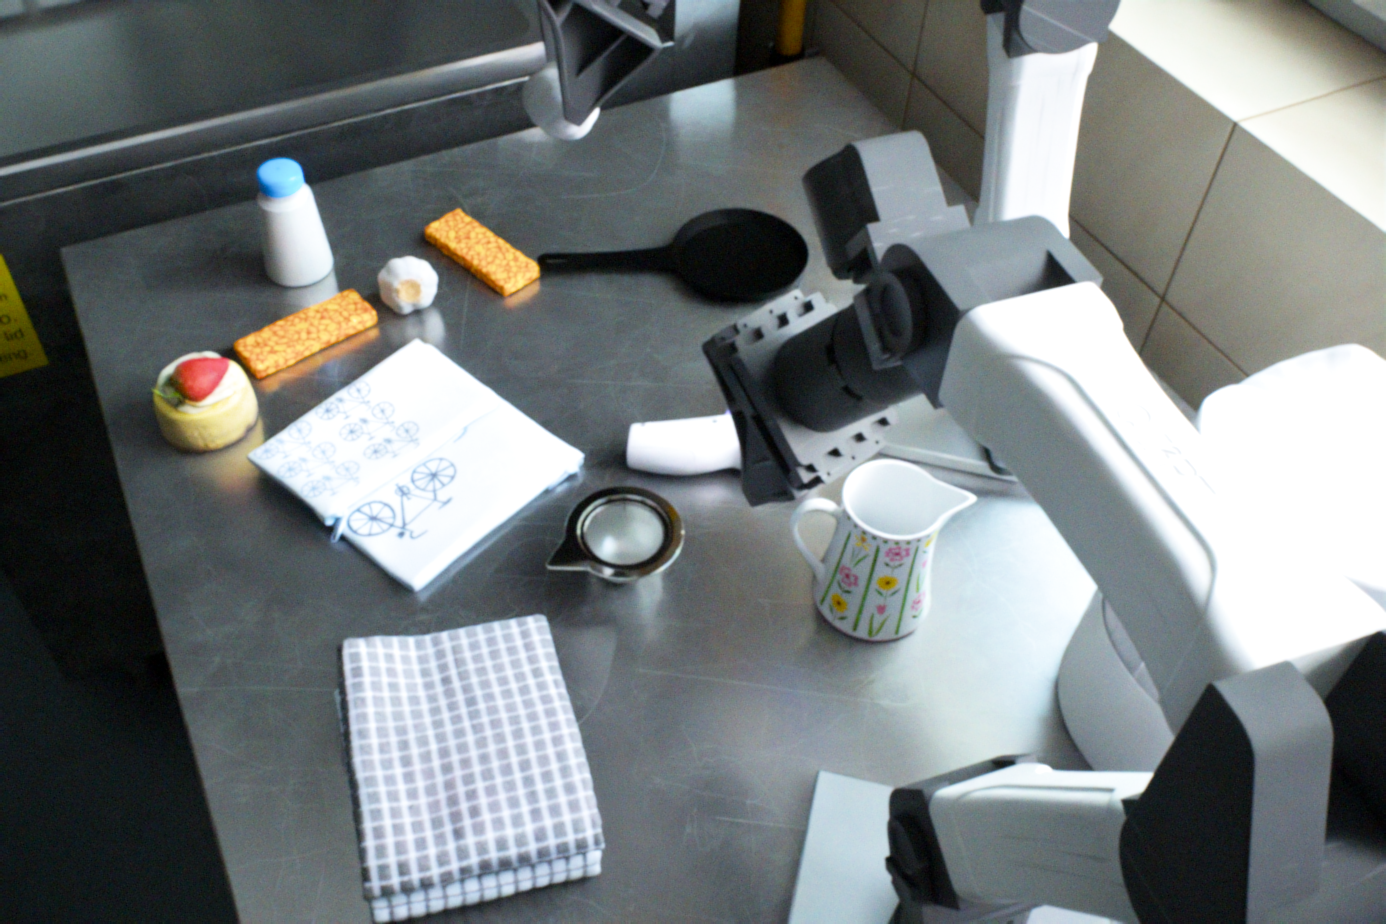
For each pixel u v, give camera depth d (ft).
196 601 3.133
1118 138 4.035
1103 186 4.163
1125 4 4.025
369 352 3.727
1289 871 1.335
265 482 3.390
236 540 3.260
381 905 2.528
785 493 2.402
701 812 2.780
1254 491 2.302
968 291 1.727
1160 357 4.164
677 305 3.881
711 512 3.342
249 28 4.568
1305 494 2.307
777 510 3.349
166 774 5.855
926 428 3.486
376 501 3.318
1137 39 3.885
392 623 3.097
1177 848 1.426
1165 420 1.578
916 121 5.007
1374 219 3.307
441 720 2.681
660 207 4.203
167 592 3.149
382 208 4.180
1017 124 2.861
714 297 3.898
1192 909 1.425
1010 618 3.131
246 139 4.294
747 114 4.570
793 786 2.824
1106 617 2.740
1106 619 2.738
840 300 3.907
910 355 1.871
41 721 6.028
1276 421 2.430
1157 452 1.533
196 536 3.267
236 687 2.973
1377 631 1.356
